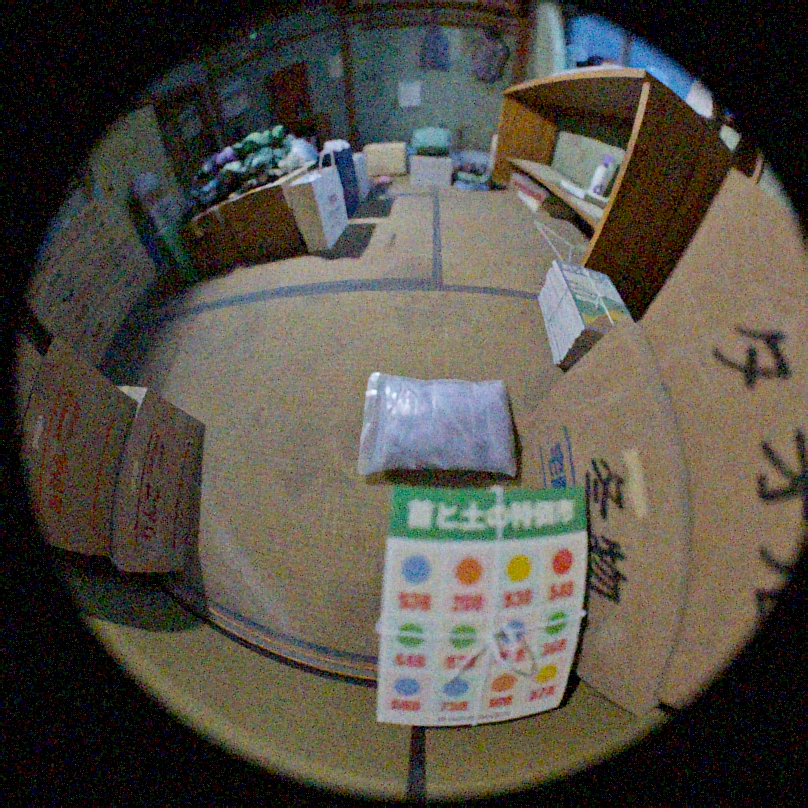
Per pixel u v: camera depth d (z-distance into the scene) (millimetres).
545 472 344
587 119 532
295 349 538
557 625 137
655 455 138
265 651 206
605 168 590
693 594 53
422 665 124
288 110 1116
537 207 977
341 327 568
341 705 127
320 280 668
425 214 906
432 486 397
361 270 685
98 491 116
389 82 1056
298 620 263
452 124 1536
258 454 413
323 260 728
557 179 824
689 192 211
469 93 1164
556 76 240
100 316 519
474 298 618
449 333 556
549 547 180
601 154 623
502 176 1270
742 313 56
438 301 610
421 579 171
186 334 592
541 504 201
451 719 81
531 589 161
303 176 589
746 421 57
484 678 112
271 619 254
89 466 107
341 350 534
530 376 502
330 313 593
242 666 134
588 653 119
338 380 496
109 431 166
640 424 160
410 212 920
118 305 668
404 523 196
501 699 93
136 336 632
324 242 733
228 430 434
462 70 903
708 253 76
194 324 614
